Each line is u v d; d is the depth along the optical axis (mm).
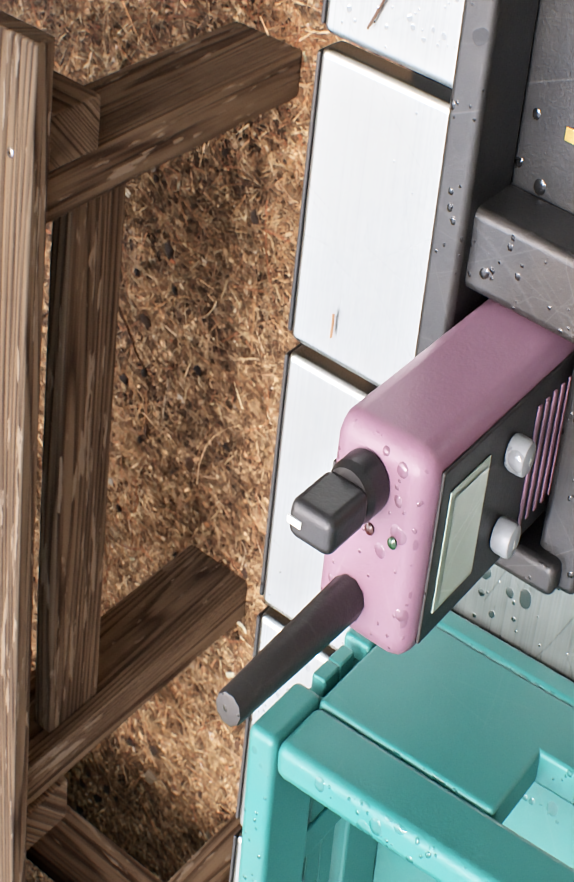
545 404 498
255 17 1474
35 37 1128
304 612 455
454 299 510
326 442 620
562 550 526
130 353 1701
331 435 617
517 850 510
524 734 554
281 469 638
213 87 1359
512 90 497
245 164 1532
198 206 1584
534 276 495
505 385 478
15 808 1413
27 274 1196
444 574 467
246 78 1389
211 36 1448
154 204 1619
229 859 1735
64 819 1764
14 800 1408
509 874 501
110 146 1256
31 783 1452
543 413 500
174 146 1330
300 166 1493
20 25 1142
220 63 1402
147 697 1586
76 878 1701
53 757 1471
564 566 527
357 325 594
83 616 1464
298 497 435
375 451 451
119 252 1335
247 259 1565
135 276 1664
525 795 594
